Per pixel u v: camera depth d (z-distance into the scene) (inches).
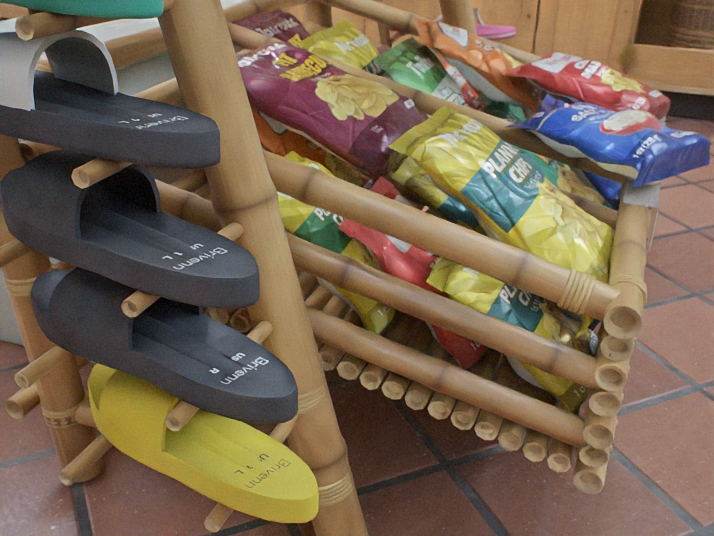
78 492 34.53
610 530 33.32
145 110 21.22
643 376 43.58
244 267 20.76
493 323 26.52
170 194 28.83
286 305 26.87
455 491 35.13
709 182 71.40
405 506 34.23
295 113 32.95
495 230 28.09
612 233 30.54
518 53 48.67
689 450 38.08
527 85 42.34
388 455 37.16
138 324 24.59
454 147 28.11
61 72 24.17
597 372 25.41
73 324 24.01
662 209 65.35
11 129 21.02
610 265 27.61
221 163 24.93
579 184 41.39
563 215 28.47
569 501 34.79
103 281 23.94
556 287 24.88
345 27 44.42
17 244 23.67
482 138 29.57
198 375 22.38
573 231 28.40
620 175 35.69
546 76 40.13
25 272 30.38
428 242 25.84
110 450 36.93
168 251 21.50
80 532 32.46
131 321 23.02
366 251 30.15
